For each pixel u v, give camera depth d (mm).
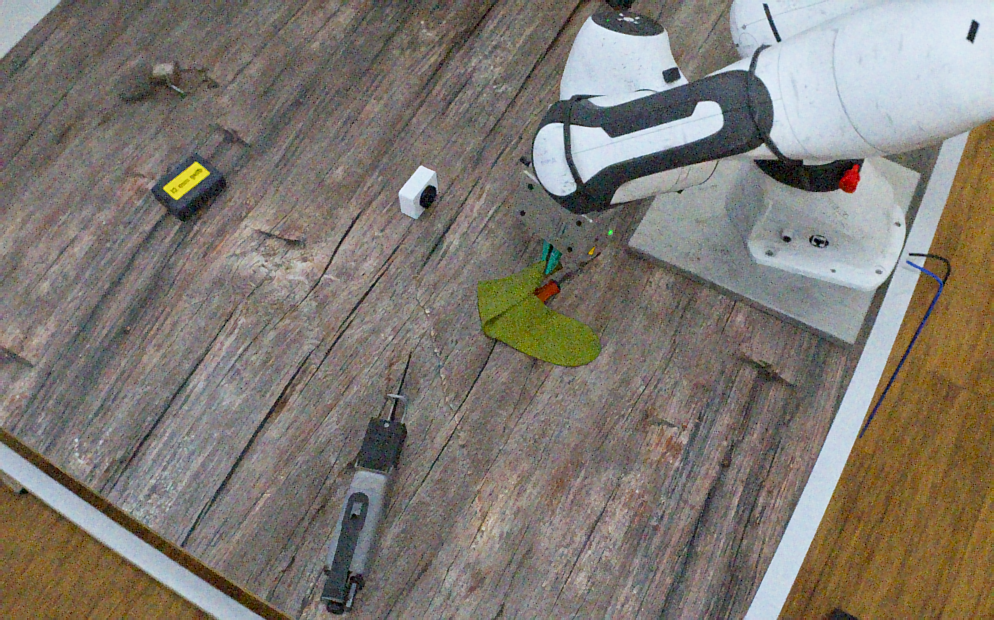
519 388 1155
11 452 1721
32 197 1340
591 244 1087
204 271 1258
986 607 1713
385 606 1030
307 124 1378
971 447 1880
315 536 1073
